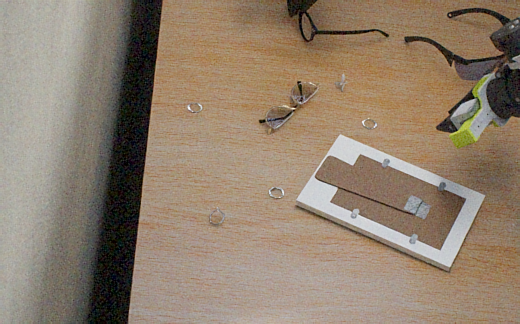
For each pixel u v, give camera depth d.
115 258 2.451
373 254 1.569
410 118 1.778
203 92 1.760
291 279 1.520
